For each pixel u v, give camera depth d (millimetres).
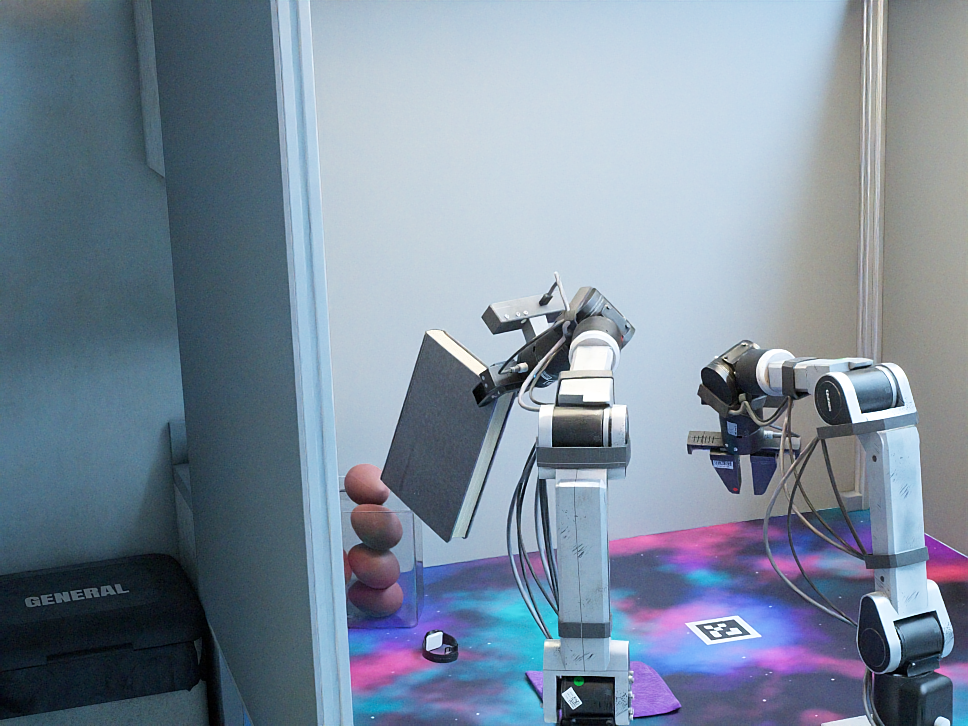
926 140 2551
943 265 2543
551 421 1767
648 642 2297
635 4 2518
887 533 1897
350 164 2439
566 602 1776
